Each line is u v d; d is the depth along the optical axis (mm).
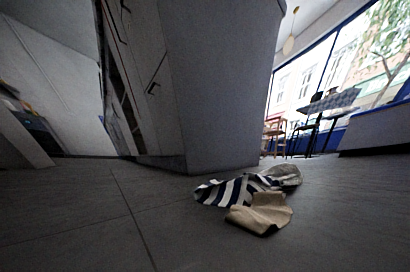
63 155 4053
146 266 141
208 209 280
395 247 164
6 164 975
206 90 649
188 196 374
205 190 350
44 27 3405
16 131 1112
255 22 743
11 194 418
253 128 1002
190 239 182
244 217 209
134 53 740
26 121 3293
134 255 158
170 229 209
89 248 175
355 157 1472
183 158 832
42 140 3455
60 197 390
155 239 185
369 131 1479
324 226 205
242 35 708
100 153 4486
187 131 641
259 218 200
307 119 3534
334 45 3011
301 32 3229
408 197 309
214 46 623
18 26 3419
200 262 143
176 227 214
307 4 2775
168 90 605
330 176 580
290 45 2907
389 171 595
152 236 192
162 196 381
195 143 691
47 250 178
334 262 141
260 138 1115
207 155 772
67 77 3811
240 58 736
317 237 179
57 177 715
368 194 338
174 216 253
